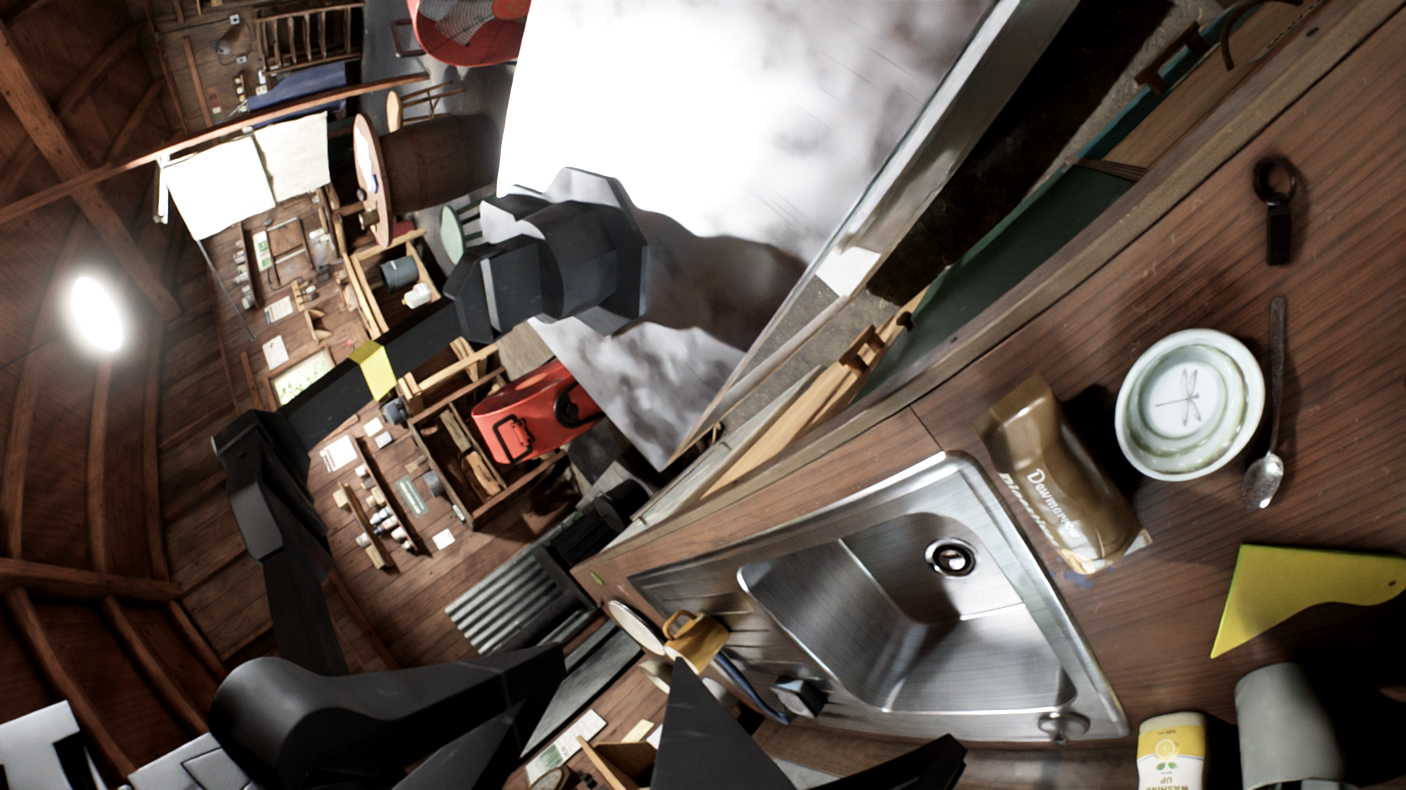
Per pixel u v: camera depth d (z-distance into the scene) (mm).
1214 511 143
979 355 237
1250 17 154
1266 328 100
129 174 1410
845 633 572
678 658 86
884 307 1181
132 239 1371
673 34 306
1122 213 147
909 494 314
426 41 924
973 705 380
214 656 1301
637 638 1035
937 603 563
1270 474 108
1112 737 233
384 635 2154
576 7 346
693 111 336
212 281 2390
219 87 2147
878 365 660
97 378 1114
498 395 2078
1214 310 121
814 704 593
